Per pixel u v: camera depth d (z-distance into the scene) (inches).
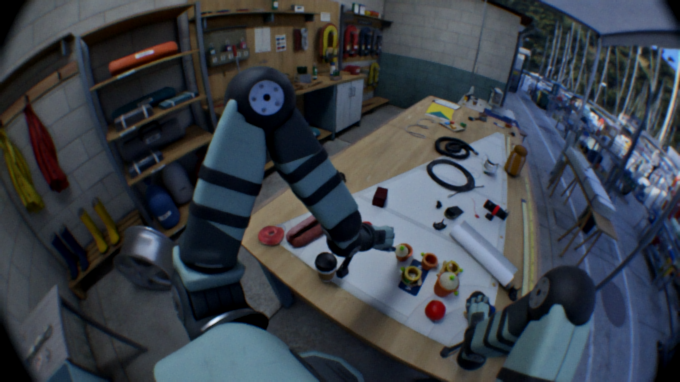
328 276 23.67
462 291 24.11
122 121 34.97
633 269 41.57
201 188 8.04
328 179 11.44
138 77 44.43
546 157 131.16
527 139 155.50
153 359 29.66
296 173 10.34
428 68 144.66
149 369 26.93
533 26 81.88
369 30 129.81
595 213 45.42
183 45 51.38
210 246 8.65
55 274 23.18
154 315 39.53
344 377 30.37
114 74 29.32
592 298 4.19
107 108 38.98
